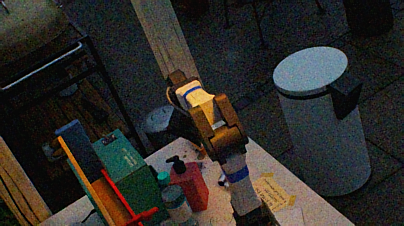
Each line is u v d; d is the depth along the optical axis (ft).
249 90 11.521
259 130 10.438
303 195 5.444
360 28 11.571
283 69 8.026
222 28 13.898
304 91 7.546
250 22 13.674
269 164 5.927
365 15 11.321
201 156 6.381
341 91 7.376
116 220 3.605
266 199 5.557
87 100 11.562
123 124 10.699
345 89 7.391
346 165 8.252
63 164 10.329
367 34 11.558
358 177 8.452
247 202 4.694
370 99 10.103
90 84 12.321
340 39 11.901
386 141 9.187
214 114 4.379
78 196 10.679
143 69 13.605
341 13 12.645
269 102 10.990
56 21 9.426
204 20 14.535
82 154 4.105
